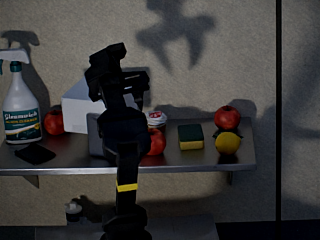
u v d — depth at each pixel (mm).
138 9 2424
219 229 2689
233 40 2461
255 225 2685
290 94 2523
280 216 2673
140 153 1773
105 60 2011
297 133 2569
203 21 2439
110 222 1970
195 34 2453
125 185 1859
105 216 1980
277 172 2616
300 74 2500
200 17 2435
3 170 2271
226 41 2462
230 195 2644
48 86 2507
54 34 2449
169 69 2491
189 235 2206
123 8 2423
